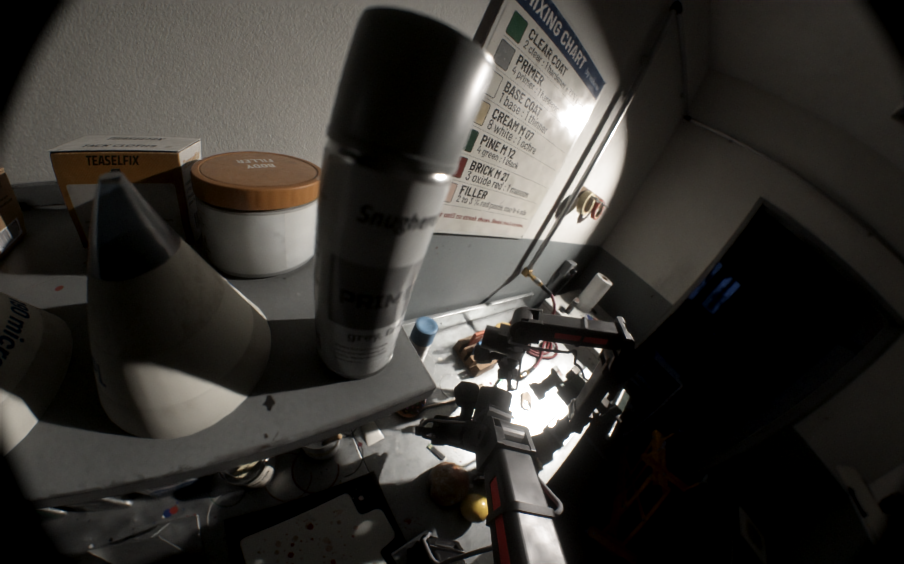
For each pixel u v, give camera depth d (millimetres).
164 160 112
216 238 144
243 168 153
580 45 387
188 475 67
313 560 237
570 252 1220
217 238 144
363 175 78
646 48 486
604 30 386
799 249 1536
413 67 59
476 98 78
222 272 166
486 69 71
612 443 1720
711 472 927
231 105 190
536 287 1256
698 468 1022
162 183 120
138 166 99
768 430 732
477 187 537
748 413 1577
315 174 198
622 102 615
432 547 245
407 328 728
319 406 130
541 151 569
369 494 378
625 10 360
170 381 70
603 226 1285
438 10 243
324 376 148
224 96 178
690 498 995
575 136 600
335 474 384
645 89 629
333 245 96
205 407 85
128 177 97
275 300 175
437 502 402
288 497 308
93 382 54
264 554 208
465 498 414
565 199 821
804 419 568
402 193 86
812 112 449
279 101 225
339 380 151
